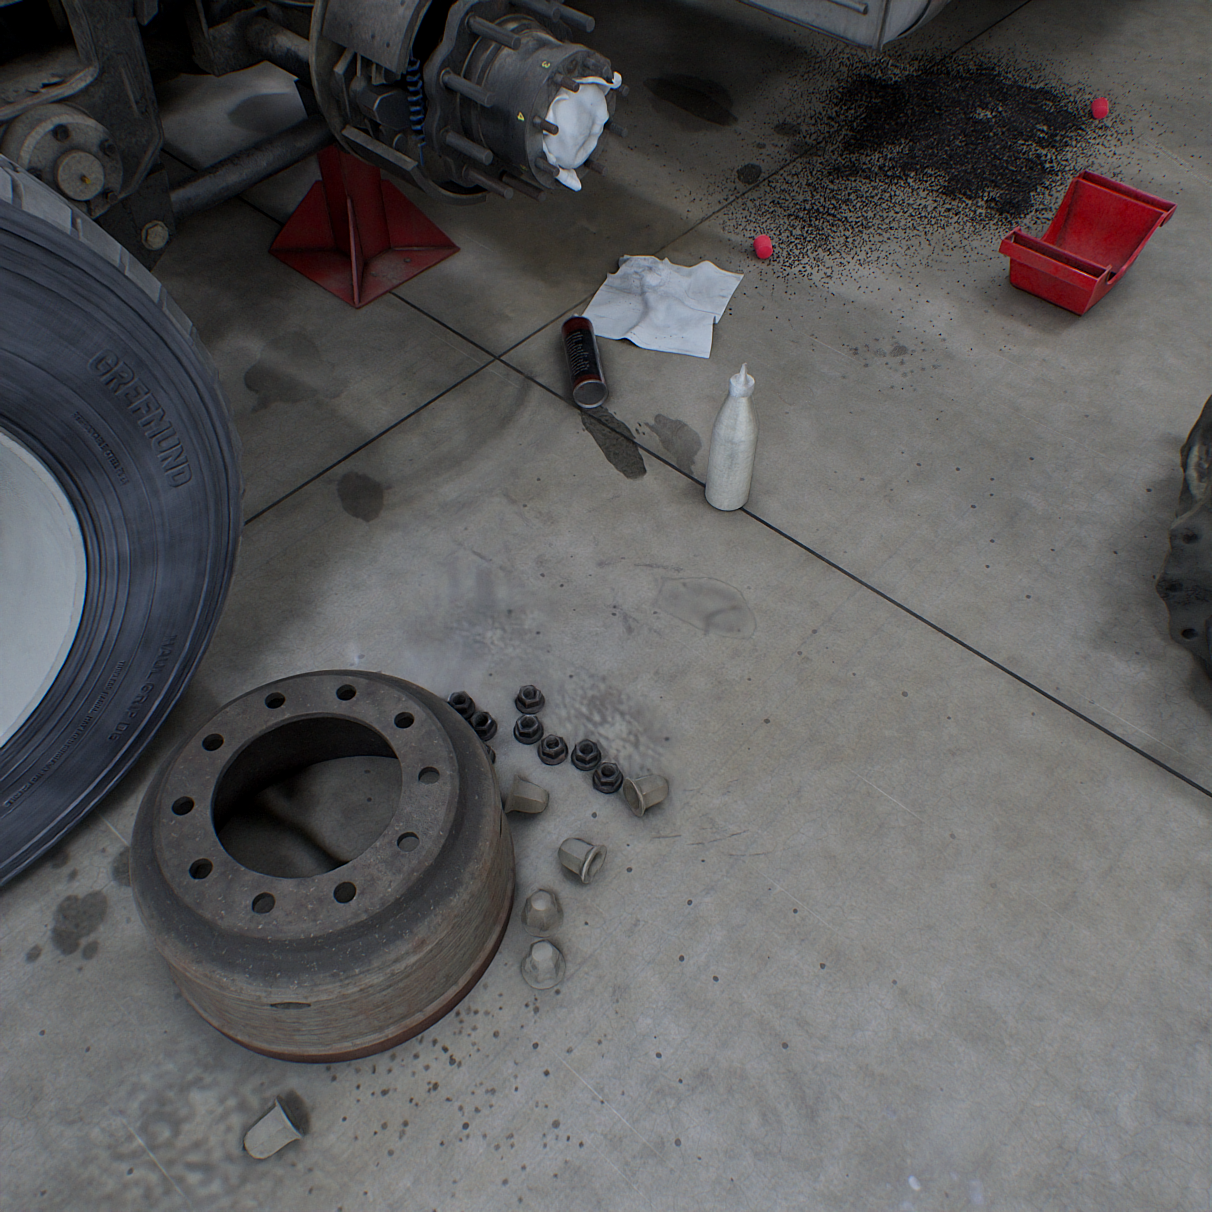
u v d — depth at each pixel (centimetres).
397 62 172.1
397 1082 137.4
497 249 248.4
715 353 226.7
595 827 159.3
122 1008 142.8
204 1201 129.3
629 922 150.5
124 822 159.1
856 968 147.0
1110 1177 132.2
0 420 114.4
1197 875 156.1
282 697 141.6
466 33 173.5
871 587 188.3
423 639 180.0
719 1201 129.8
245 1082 137.3
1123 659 179.3
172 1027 141.4
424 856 127.1
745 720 171.0
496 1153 132.6
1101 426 214.0
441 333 229.6
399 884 125.0
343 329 229.9
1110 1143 134.5
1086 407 217.4
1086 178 243.6
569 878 154.4
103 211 167.6
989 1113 136.2
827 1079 138.3
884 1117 135.7
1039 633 182.4
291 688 141.2
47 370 113.3
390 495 200.3
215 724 137.7
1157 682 176.6
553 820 159.9
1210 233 254.5
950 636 182.1
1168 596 169.1
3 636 139.7
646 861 156.1
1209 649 172.9
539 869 155.1
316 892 124.1
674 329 229.7
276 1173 131.1
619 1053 139.8
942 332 231.6
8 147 156.6
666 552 192.5
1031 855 157.6
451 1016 142.4
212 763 134.2
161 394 125.2
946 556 192.7
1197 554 163.3
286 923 121.8
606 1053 139.8
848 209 260.0
